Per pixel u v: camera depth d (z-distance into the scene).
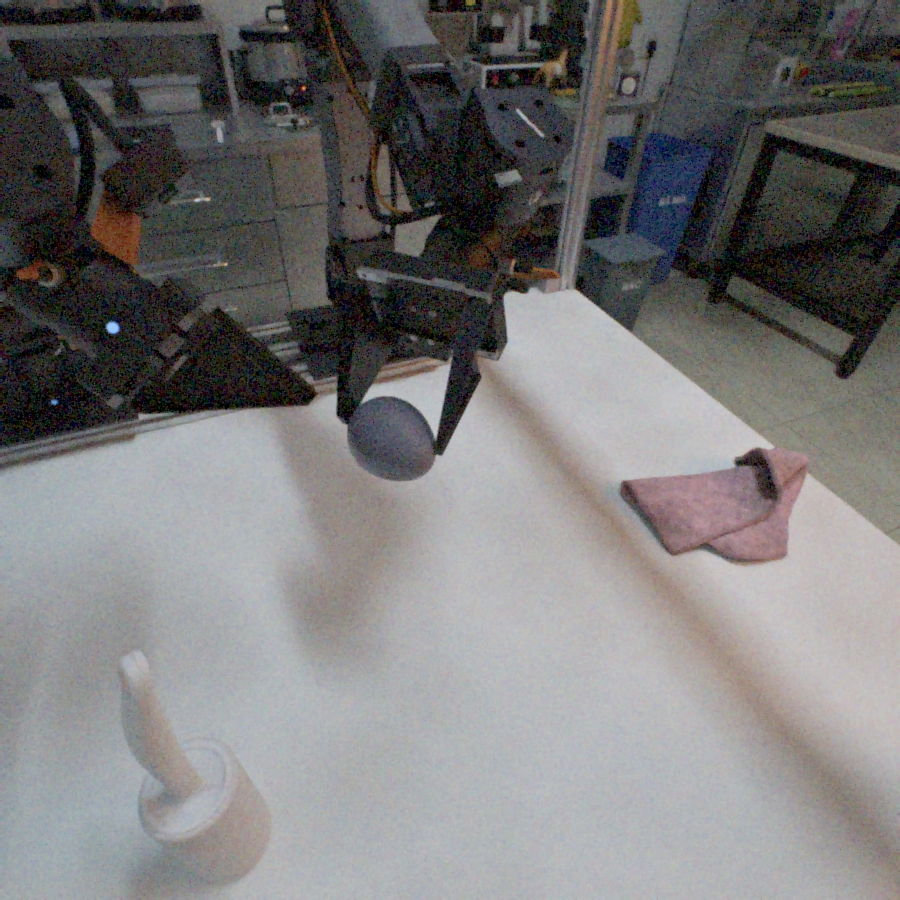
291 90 1.867
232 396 0.355
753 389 2.228
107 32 1.620
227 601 0.525
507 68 2.099
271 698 0.459
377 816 0.399
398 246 1.993
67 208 0.252
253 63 1.862
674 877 0.376
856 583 0.553
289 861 0.379
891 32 3.107
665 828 0.397
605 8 0.737
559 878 0.375
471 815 0.401
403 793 0.410
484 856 0.383
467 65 2.171
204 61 1.984
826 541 0.592
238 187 1.673
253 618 0.513
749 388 2.232
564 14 2.218
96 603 0.521
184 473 0.649
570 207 0.913
